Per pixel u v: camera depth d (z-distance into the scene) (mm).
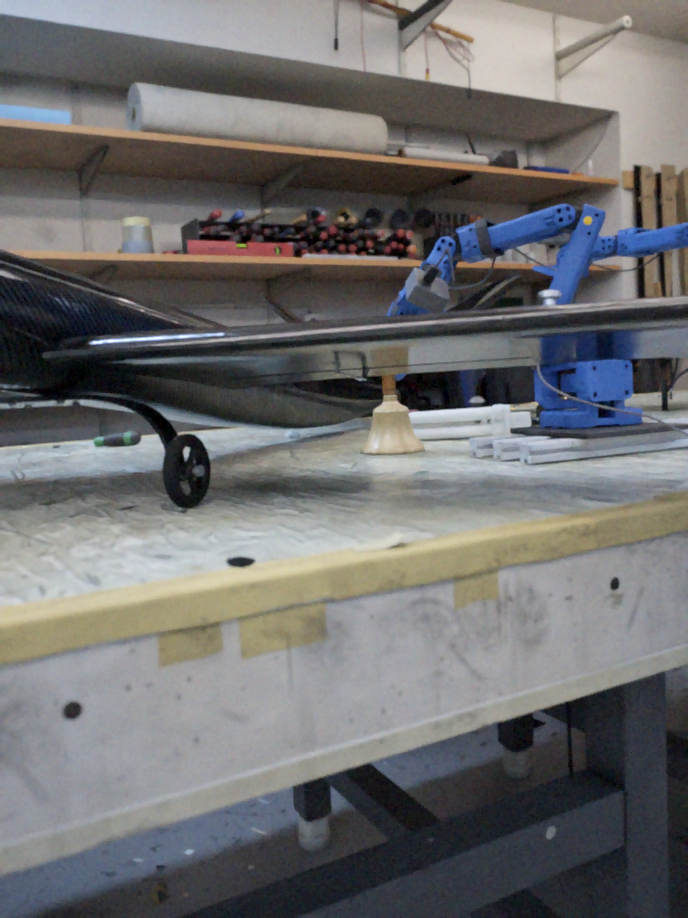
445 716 462
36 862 361
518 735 1839
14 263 616
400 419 991
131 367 687
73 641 363
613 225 3649
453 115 3489
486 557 468
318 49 2824
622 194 3598
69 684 365
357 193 3469
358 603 433
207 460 664
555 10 3313
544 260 4014
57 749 364
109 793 376
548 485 660
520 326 524
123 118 2968
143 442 1433
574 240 888
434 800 1778
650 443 852
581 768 1882
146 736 383
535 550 485
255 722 409
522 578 485
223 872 1559
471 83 3156
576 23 3407
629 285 3652
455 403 2796
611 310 505
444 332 542
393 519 546
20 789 358
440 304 873
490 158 3355
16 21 2380
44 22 2396
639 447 845
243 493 713
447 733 464
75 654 365
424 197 3504
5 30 2435
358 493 674
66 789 367
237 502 661
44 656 359
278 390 1030
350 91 3123
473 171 3201
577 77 3427
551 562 495
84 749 370
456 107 3384
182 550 483
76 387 706
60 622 360
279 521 563
